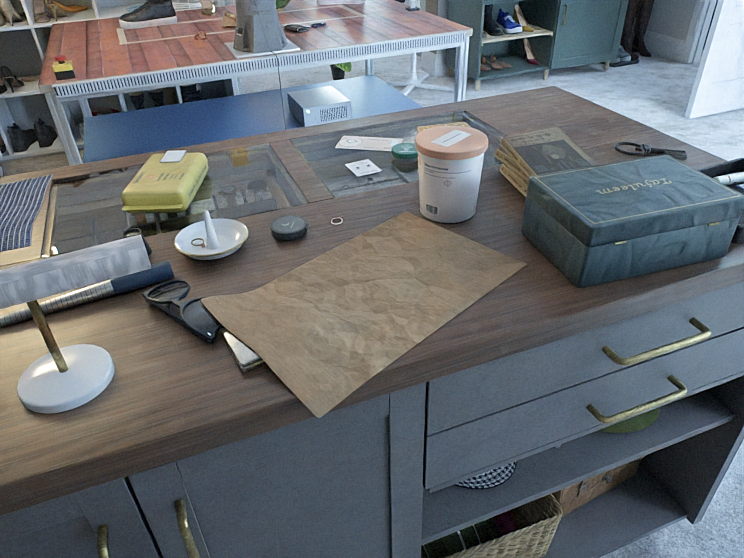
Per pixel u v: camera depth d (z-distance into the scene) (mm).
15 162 3507
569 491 1288
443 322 714
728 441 1191
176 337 710
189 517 682
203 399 623
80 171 1134
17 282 558
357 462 754
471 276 795
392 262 830
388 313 733
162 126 3266
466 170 863
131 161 1167
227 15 2820
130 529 656
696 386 981
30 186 1083
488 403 783
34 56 3632
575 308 732
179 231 926
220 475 671
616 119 1275
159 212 972
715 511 1473
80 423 601
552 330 724
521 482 1044
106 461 570
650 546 1403
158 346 697
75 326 734
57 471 555
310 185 1050
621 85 4364
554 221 789
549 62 4424
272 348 660
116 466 578
